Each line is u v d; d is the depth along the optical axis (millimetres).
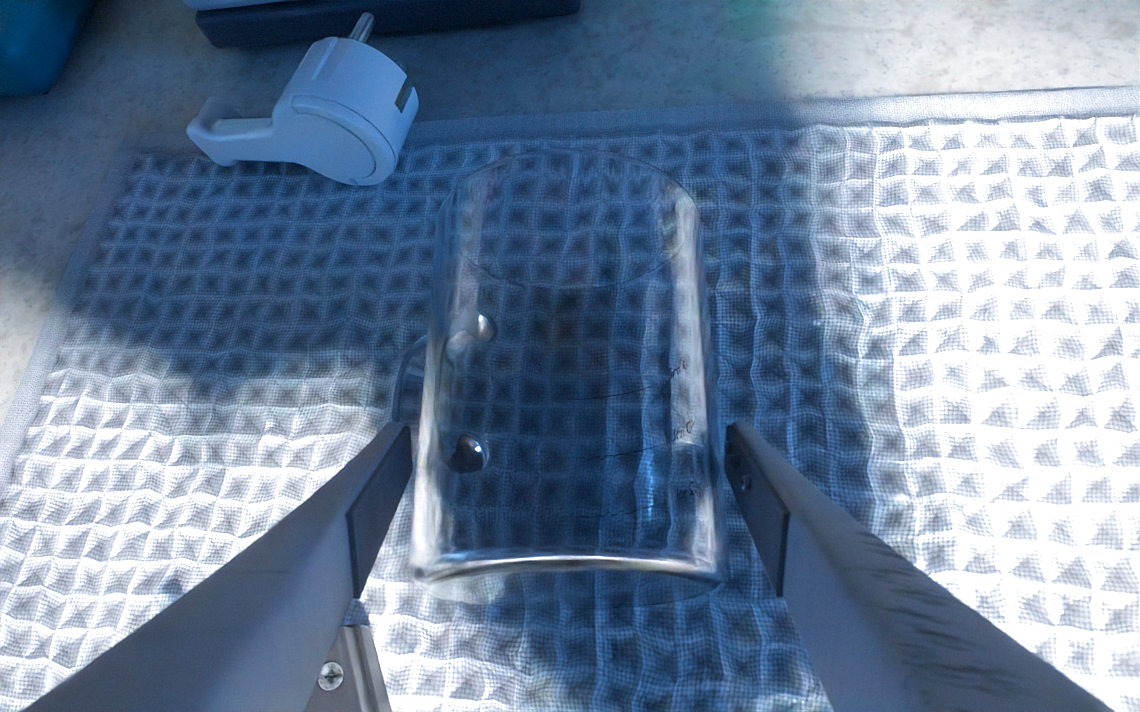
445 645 185
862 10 248
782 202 220
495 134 247
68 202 269
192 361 230
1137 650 162
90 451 223
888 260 208
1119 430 180
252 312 234
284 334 229
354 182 244
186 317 237
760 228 218
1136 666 160
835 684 91
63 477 221
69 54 303
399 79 227
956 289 201
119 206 261
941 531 178
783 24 250
